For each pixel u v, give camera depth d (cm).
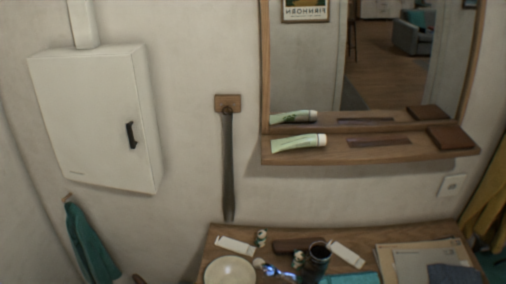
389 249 62.4
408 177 65.0
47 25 83.2
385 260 59.5
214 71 72.6
